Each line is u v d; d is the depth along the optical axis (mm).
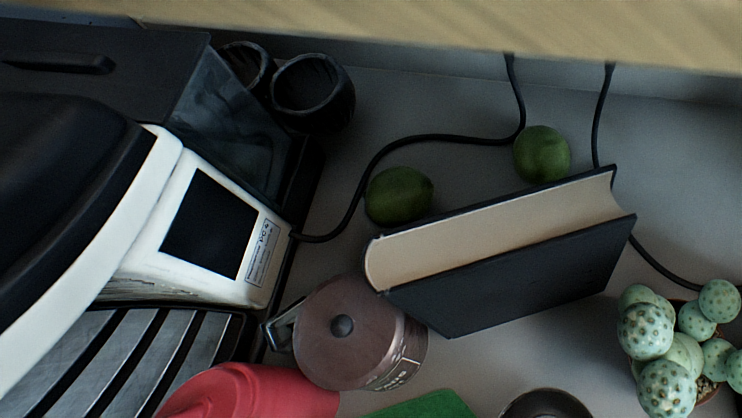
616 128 610
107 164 309
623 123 613
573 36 98
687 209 556
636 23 92
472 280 324
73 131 285
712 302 385
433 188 545
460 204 563
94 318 463
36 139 276
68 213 293
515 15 95
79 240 295
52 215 282
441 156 594
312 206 565
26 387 445
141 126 324
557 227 315
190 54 375
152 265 341
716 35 92
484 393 467
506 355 484
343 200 568
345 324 384
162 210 345
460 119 619
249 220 443
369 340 391
